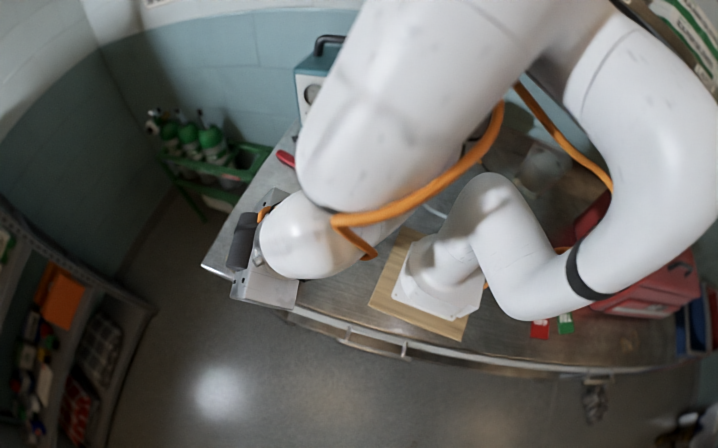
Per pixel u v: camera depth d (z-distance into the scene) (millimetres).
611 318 408
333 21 557
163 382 1034
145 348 1124
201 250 1484
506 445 869
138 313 1142
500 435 909
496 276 222
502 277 215
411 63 81
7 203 470
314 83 521
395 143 104
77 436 540
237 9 564
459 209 276
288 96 816
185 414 956
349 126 107
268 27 607
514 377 1081
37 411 357
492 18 60
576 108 94
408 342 521
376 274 493
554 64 92
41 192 671
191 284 1362
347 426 996
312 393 1084
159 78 860
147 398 964
